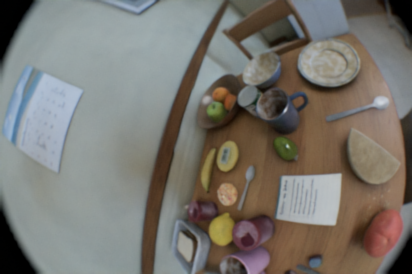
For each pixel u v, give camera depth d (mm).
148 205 384
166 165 448
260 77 414
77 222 202
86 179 269
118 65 357
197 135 563
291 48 427
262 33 1260
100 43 293
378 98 96
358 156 120
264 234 191
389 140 71
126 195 353
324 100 223
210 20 693
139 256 316
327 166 186
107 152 332
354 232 80
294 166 249
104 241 249
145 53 426
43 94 149
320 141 215
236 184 364
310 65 262
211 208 366
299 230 178
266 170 304
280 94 258
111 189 323
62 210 172
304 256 135
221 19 777
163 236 406
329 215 142
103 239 250
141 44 412
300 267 123
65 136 230
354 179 128
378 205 60
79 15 172
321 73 233
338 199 140
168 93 490
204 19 657
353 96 158
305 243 152
